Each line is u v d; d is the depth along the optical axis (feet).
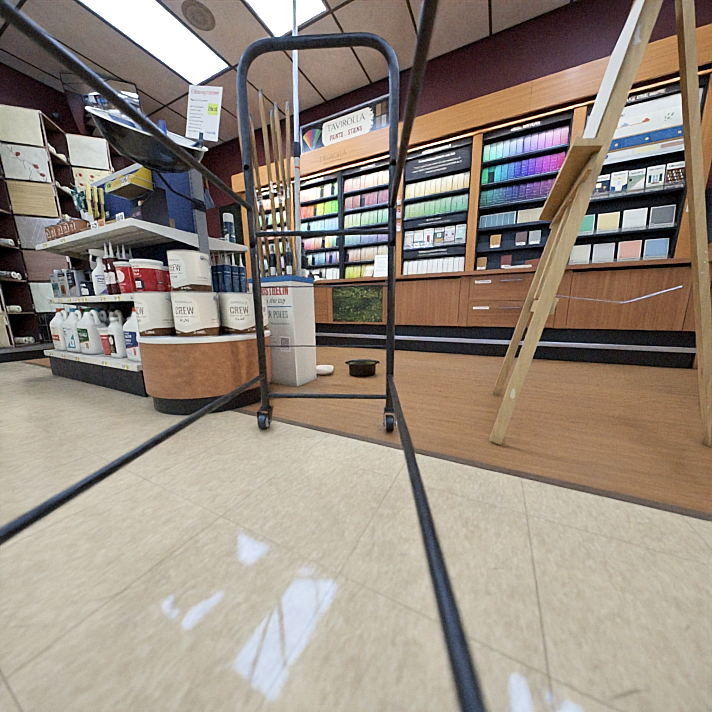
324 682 1.107
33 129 8.229
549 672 1.133
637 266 6.707
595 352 7.352
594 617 1.332
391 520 1.949
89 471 2.565
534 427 3.443
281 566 1.606
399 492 2.245
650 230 7.159
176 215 5.463
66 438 3.229
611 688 1.084
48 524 1.933
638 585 1.484
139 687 1.096
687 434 3.228
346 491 2.261
